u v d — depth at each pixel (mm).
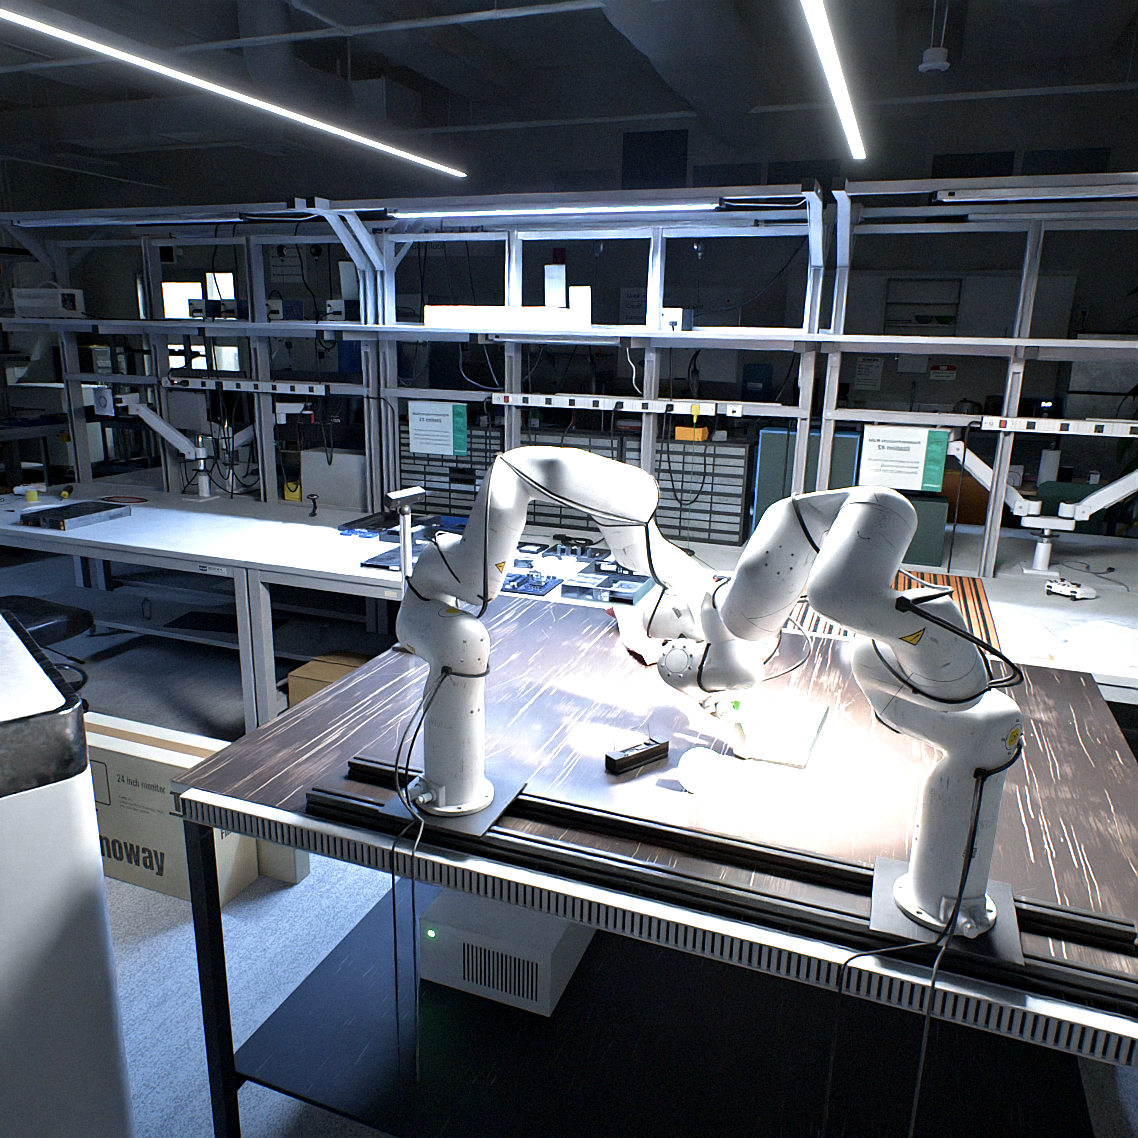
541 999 1898
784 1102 1704
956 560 3374
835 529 1005
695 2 4790
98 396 3989
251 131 7986
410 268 9207
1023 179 2517
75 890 1590
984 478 3196
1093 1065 2098
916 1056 1819
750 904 1219
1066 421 2906
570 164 8377
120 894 2652
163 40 6860
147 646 4666
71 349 4455
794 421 6088
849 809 1507
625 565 1483
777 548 1061
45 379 10433
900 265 7585
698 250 3782
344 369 7003
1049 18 6014
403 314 6664
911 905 1181
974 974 1124
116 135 8391
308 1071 1754
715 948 1207
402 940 2132
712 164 7932
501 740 1733
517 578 2971
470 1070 1763
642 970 2047
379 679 2018
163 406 4293
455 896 2045
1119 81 6764
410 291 9267
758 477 3431
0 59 7452
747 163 7802
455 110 8650
